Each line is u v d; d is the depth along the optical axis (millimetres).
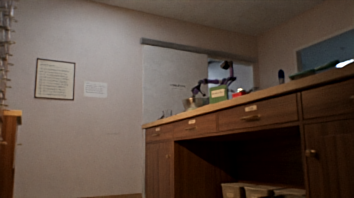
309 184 1244
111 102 3969
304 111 1291
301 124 1301
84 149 3709
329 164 1166
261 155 2388
